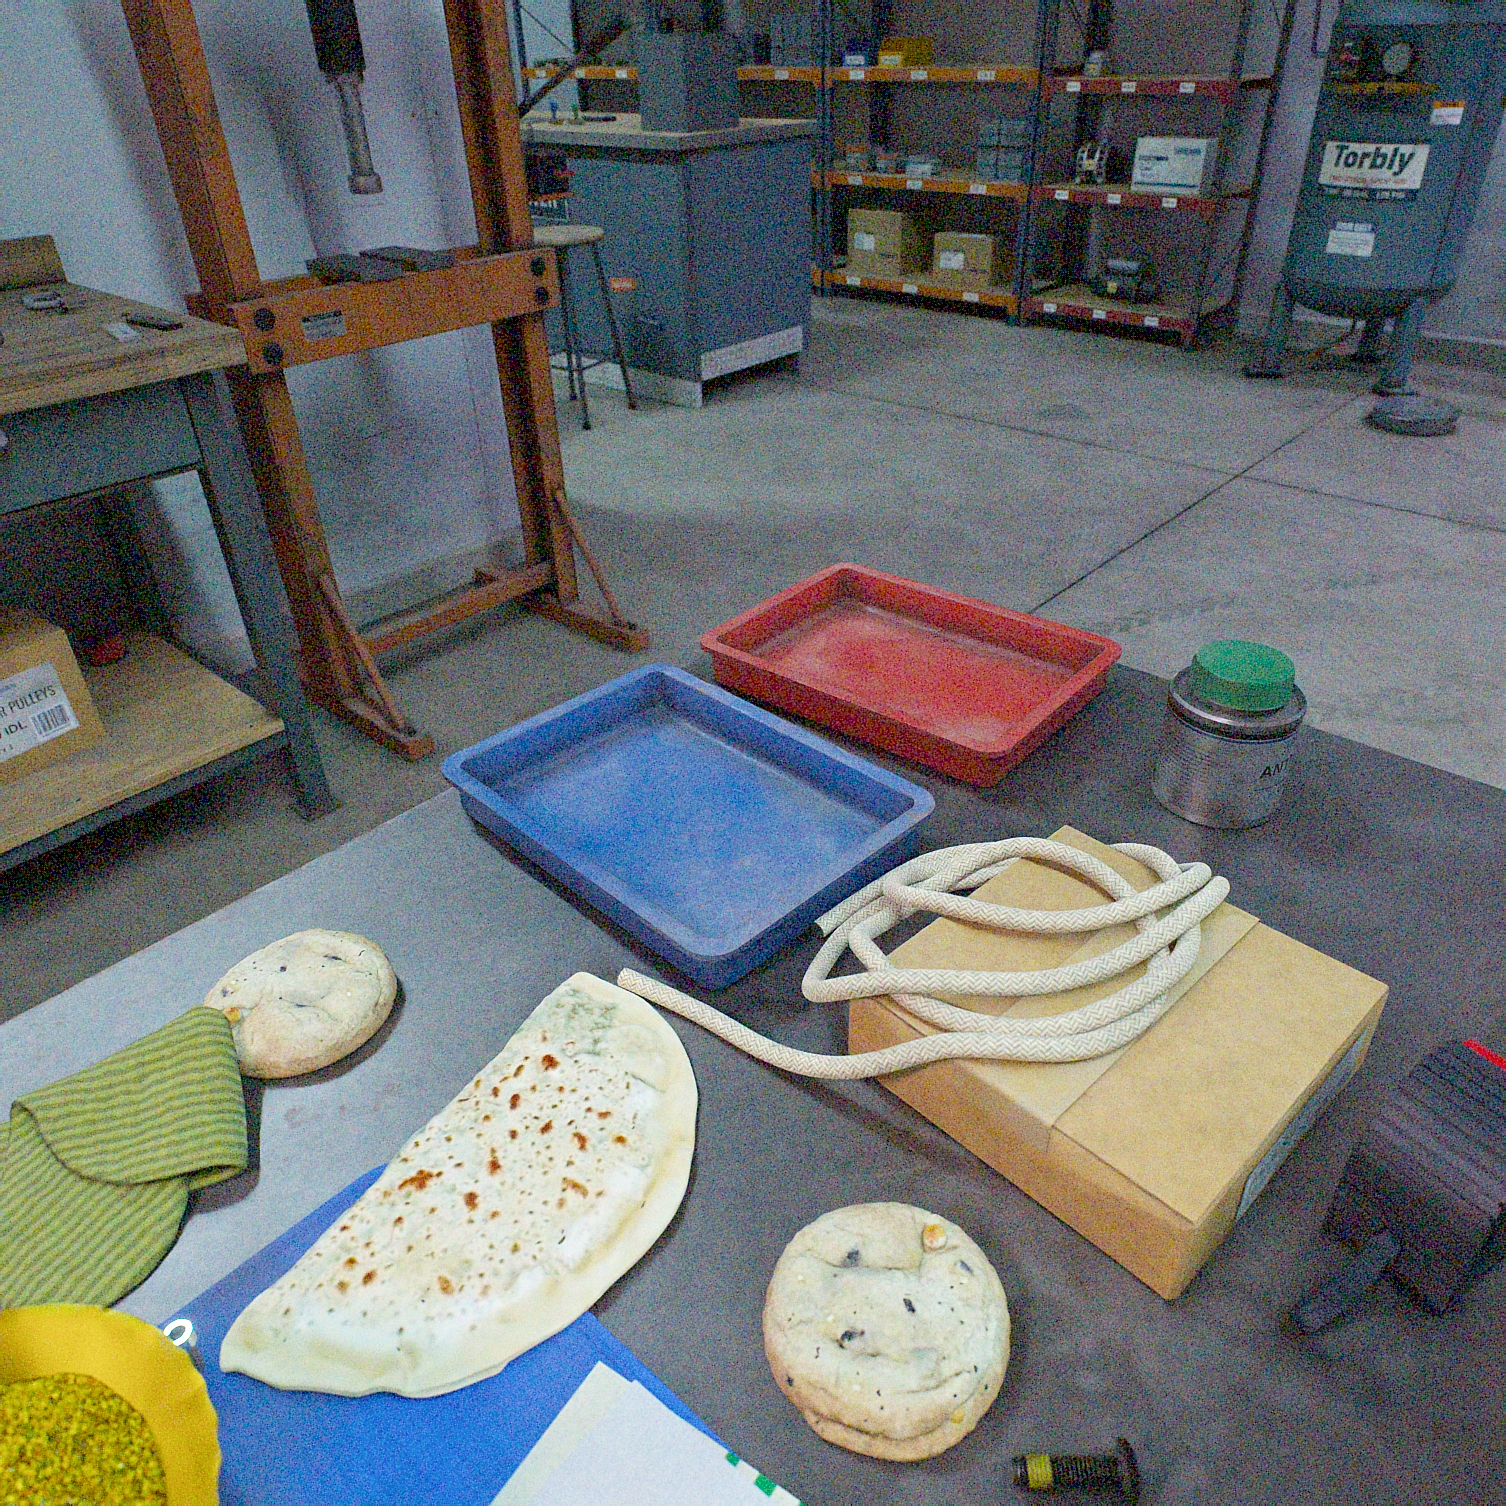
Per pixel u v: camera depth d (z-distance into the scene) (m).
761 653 0.869
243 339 2.003
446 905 0.634
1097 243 5.530
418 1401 0.403
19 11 1.975
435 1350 0.413
